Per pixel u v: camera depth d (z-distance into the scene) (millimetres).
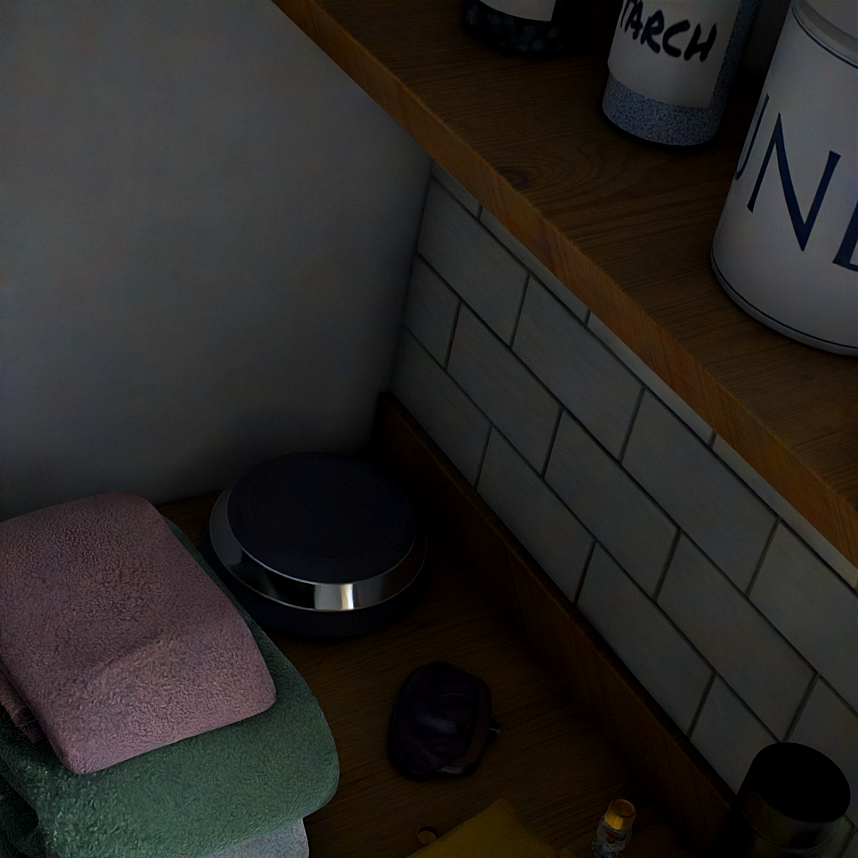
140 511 1196
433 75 966
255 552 1354
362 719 1311
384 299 1459
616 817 1214
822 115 747
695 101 916
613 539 1277
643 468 1225
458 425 1438
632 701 1289
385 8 1025
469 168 910
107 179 1219
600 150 929
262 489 1404
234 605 1225
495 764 1299
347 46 993
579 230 858
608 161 920
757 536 1132
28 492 1377
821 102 745
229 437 1465
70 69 1144
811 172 761
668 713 1268
